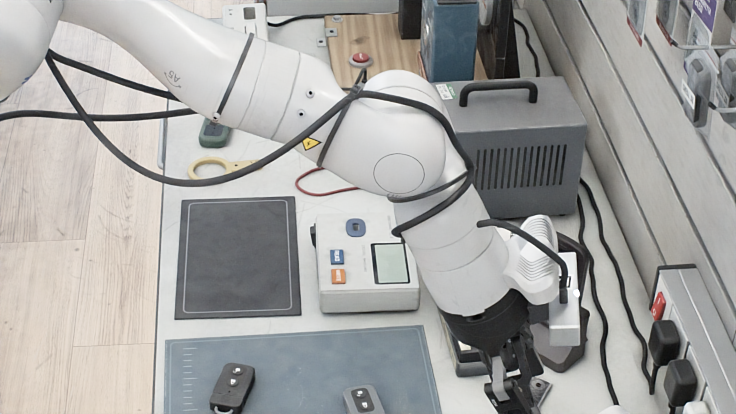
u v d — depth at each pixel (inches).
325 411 52.18
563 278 39.65
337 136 35.31
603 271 60.08
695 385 47.33
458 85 62.52
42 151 126.51
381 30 77.58
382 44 76.15
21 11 32.51
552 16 76.10
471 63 64.57
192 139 68.65
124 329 105.19
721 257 49.28
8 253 113.04
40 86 136.82
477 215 38.34
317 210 63.63
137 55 35.47
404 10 75.33
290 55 35.43
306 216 63.21
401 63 74.33
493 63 71.06
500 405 41.10
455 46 63.85
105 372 100.92
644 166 58.94
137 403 98.20
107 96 135.26
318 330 56.37
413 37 76.55
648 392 53.42
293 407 52.32
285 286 58.62
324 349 55.24
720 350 47.91
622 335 56.39
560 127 59.81
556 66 75.20
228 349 55.11
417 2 75.08
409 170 35.38
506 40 69.68
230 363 53.63
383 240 59.21
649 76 57.46
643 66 58.27
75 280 110.21
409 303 56.94
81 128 130.07
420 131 35.29
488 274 39.15
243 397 52.02
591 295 58.63
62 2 34.57
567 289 39.84
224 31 35.07
